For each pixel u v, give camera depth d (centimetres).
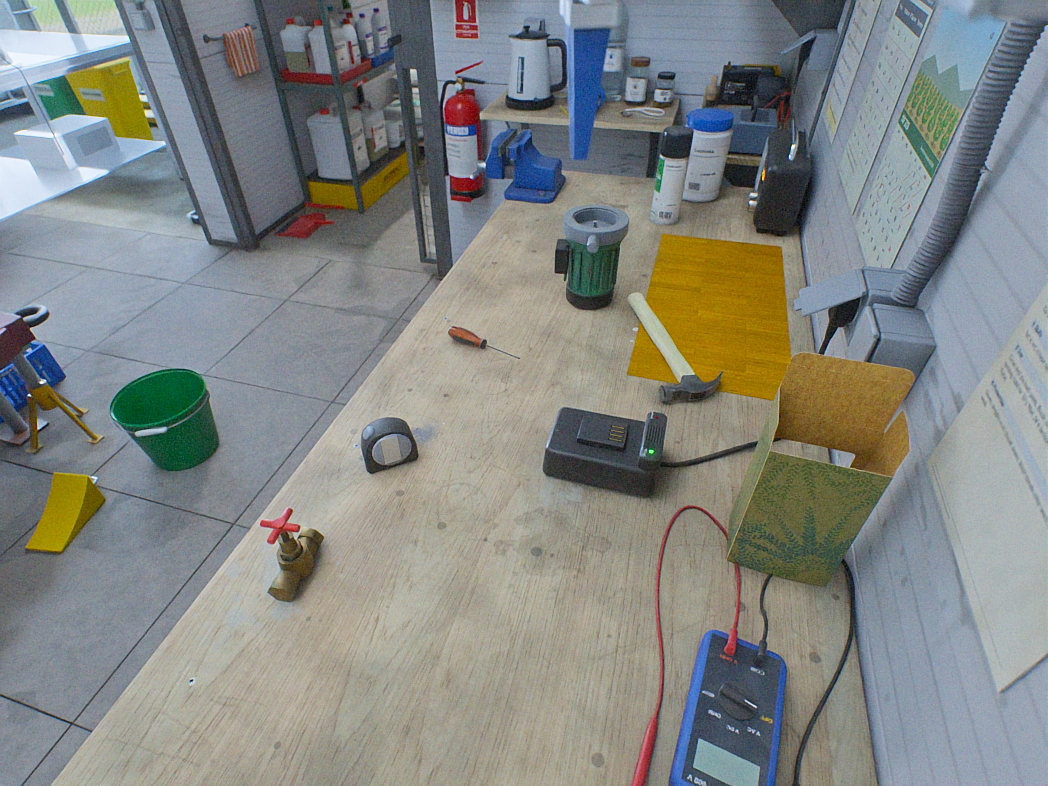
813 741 53.9
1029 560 38.1
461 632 62.3
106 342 261.2
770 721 52.1
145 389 203.0
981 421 46.3
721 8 194.6
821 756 53.0
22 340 189.5
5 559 176.7
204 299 287.3
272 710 56.9
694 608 63.9
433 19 223.3
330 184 357.7
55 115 457.8
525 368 96.3
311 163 367.9
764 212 126.8
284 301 284.5
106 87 425.7
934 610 48.4
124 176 414.9
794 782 50.8
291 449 208.6
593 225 102.4
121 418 193.6
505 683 58.3
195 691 58.4
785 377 57.6
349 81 324.8
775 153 125.9
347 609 64.6
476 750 53.8
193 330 267.1
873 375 54.4
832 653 59.9
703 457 79.6
